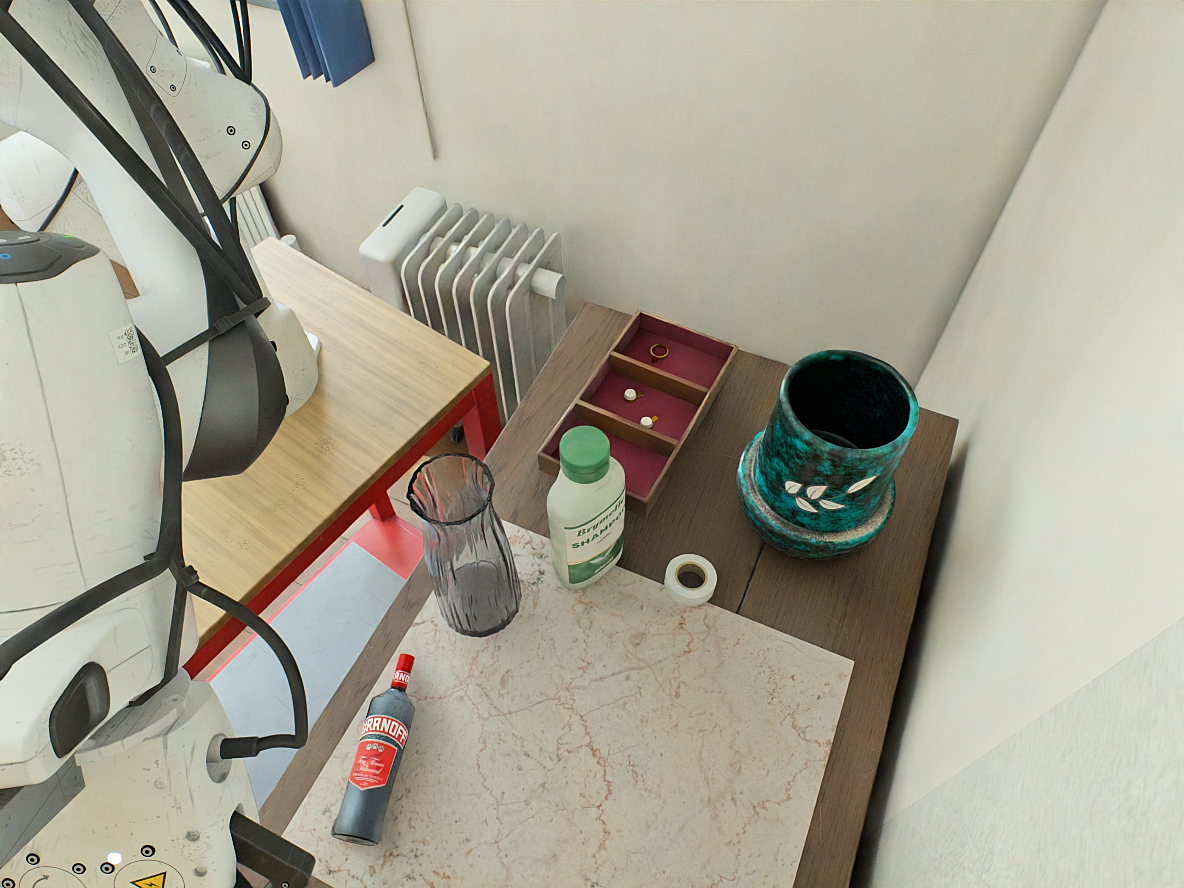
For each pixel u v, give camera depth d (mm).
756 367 963
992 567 635
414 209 1701
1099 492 469
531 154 1669
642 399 872
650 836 663
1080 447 530
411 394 1024
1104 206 689
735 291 1717
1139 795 314
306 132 1907
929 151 1310
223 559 889
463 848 659
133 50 652
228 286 419
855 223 1469
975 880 443
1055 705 423
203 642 844
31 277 276
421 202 1715
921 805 592
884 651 756
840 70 1272
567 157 1635
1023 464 653
